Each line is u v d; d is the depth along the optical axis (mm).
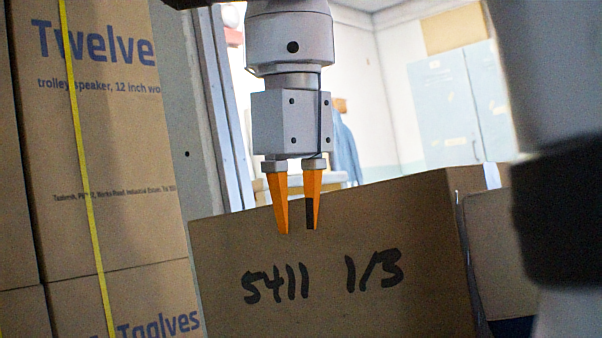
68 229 1156
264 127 714
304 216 849
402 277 784
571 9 163
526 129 188
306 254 849
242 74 3841
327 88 4525
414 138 5076
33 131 1135
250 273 896
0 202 1057
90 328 1149
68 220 1160
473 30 4413
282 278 869
